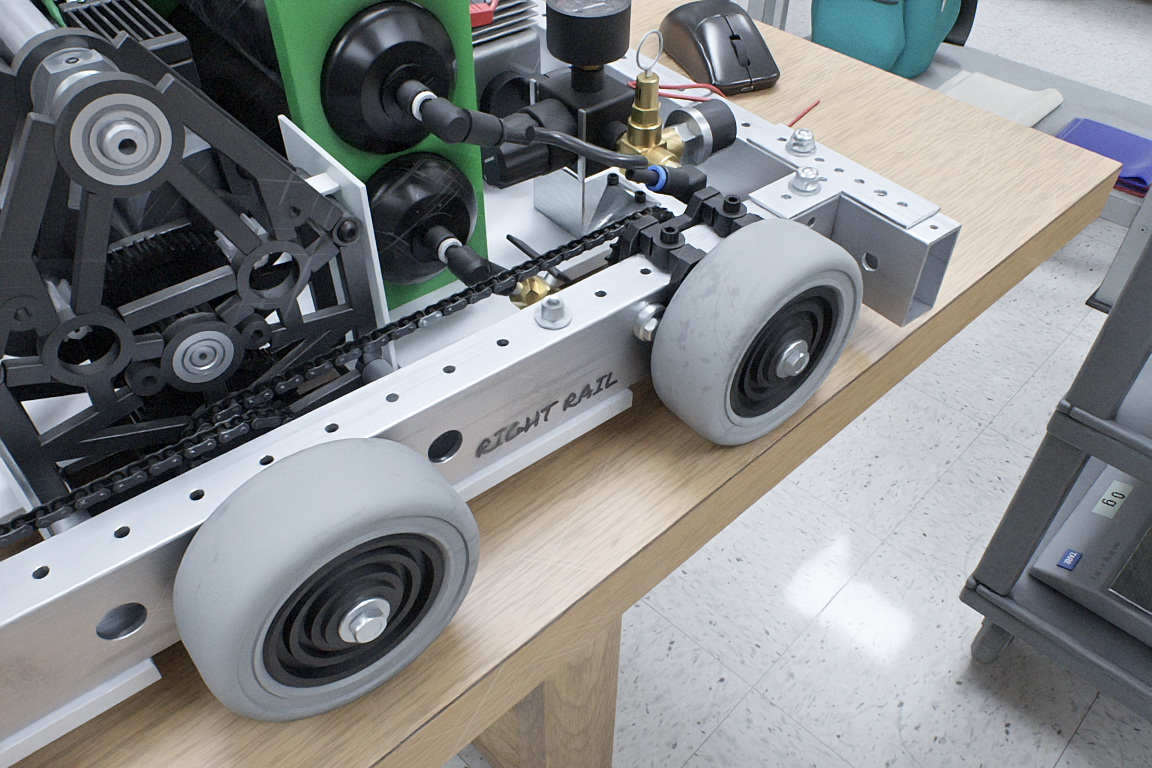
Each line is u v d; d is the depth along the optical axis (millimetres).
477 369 365
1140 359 780
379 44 370
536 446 405
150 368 331
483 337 378
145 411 353
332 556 289
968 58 1924
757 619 1215
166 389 355
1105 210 1583
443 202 425
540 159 465
